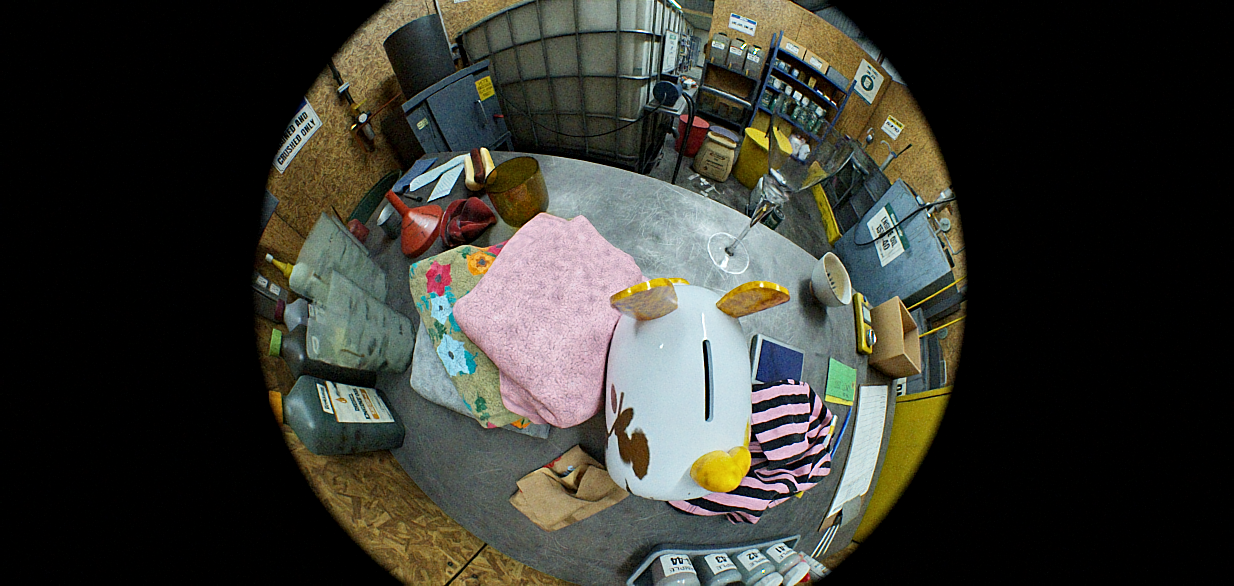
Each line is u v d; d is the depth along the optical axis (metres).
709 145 1.387
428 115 0.441
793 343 0.214
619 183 0.326
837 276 0.213
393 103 0.373
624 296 0.088
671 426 0.090
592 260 0.191
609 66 0.580
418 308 0.166
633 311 0.106
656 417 0.095
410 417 0.171
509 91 0.792
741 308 0.110
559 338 0.141
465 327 0.132
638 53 0.494
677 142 1.728
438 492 0.126
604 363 0.150
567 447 0.179
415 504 0.087
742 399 0.095
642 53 0.496
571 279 0.170
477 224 0.271
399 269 0.270
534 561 0.094
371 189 0.514
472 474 0.152
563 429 0.187
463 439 0.172
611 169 0.342
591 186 0.323
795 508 0.099
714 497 0.124
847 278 0.192
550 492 0.144
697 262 0.264
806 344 0.212
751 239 0.282
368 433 0.091
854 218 1.055
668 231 0.284
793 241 1.394
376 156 0.467
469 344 0.157
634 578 0.071
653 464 0.085
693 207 0.305
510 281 0.154
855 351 0.193
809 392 0.172
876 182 0.625
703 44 4.792
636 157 1.028
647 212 0.299
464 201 0.275
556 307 0.154
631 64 0.547
